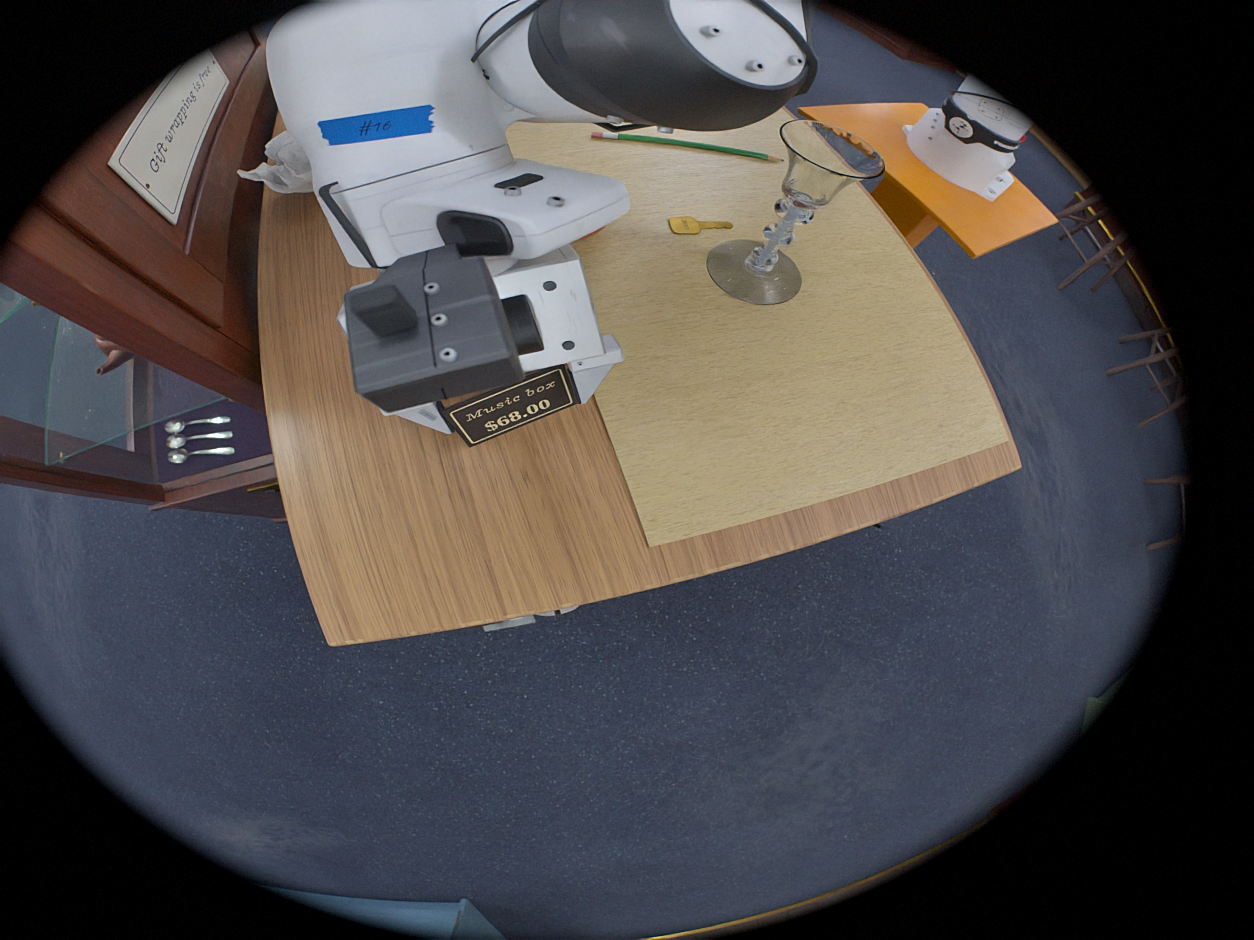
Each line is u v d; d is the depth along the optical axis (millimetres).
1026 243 1454
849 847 1005
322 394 365
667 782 1095
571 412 362
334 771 1091
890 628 1175
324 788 1075
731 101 128
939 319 377
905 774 1067
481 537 345
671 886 995
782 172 408
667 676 1161
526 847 1043
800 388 362
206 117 299
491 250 185
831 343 370
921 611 1182
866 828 1022
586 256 384
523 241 175
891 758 1085
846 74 1679
